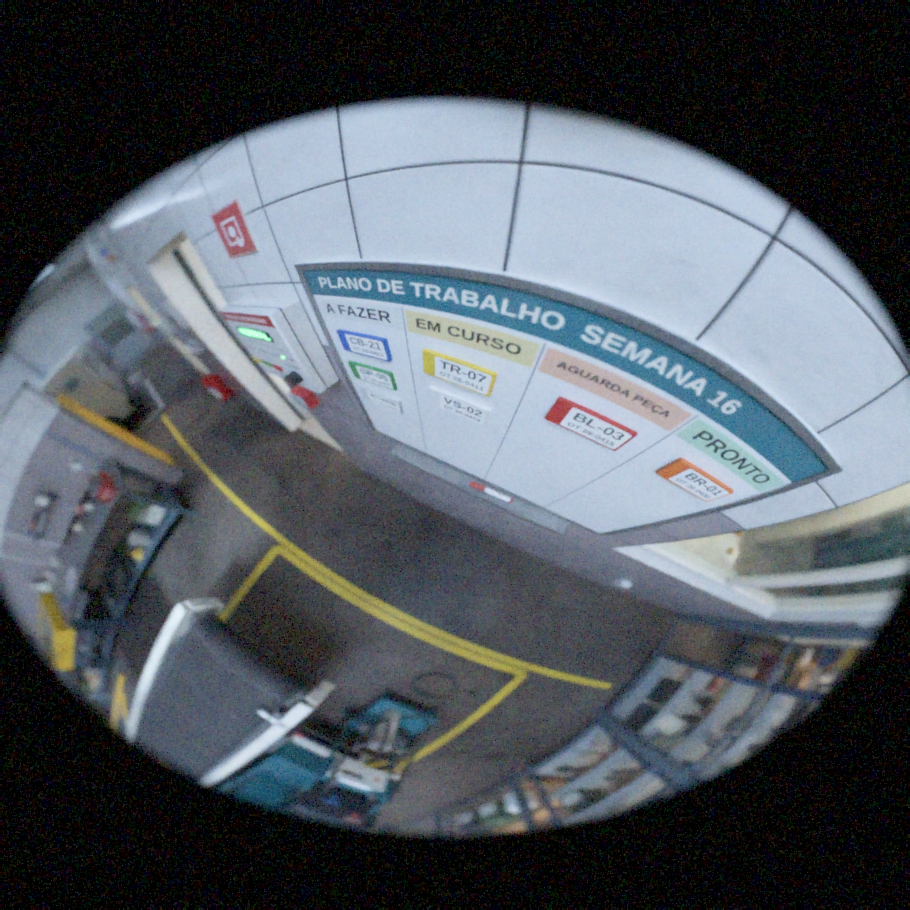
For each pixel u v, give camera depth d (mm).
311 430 2228
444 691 1236
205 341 997
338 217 163
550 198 91
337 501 1924
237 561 1644
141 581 1388
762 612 572
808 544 1556
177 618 613
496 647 1426
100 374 1476
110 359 2493
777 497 213
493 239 158
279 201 129
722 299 103
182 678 466
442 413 531
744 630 724
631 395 254
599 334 207
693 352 158
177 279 553
